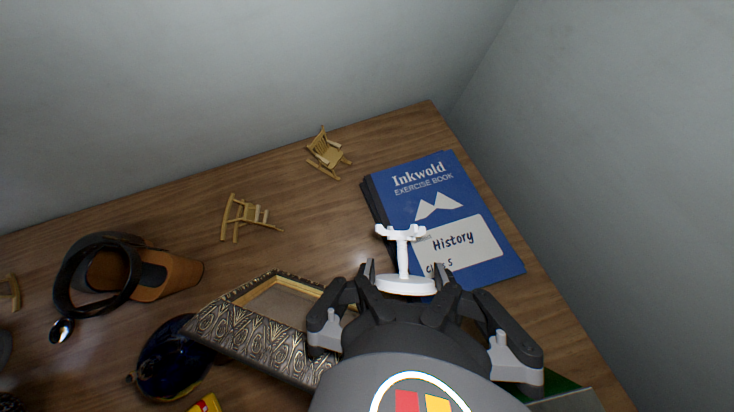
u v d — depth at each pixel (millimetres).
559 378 243
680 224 258
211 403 282
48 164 353
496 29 389
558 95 337
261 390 312
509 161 465
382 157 441
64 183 400
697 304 265
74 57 241
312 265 372
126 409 318
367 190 395
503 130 455
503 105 436
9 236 451
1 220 436
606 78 279
